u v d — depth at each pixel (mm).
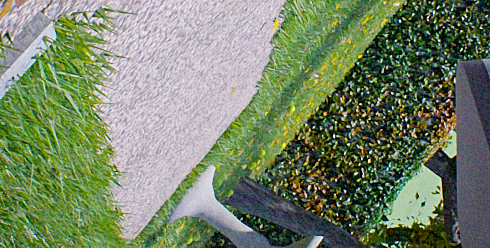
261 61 6221
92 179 4186
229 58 5158
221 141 7113
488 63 106
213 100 5670
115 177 4759
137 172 5181
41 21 2447
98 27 2724
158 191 6328
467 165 110
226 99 6073
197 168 7014
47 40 2473
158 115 4599
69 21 2600
